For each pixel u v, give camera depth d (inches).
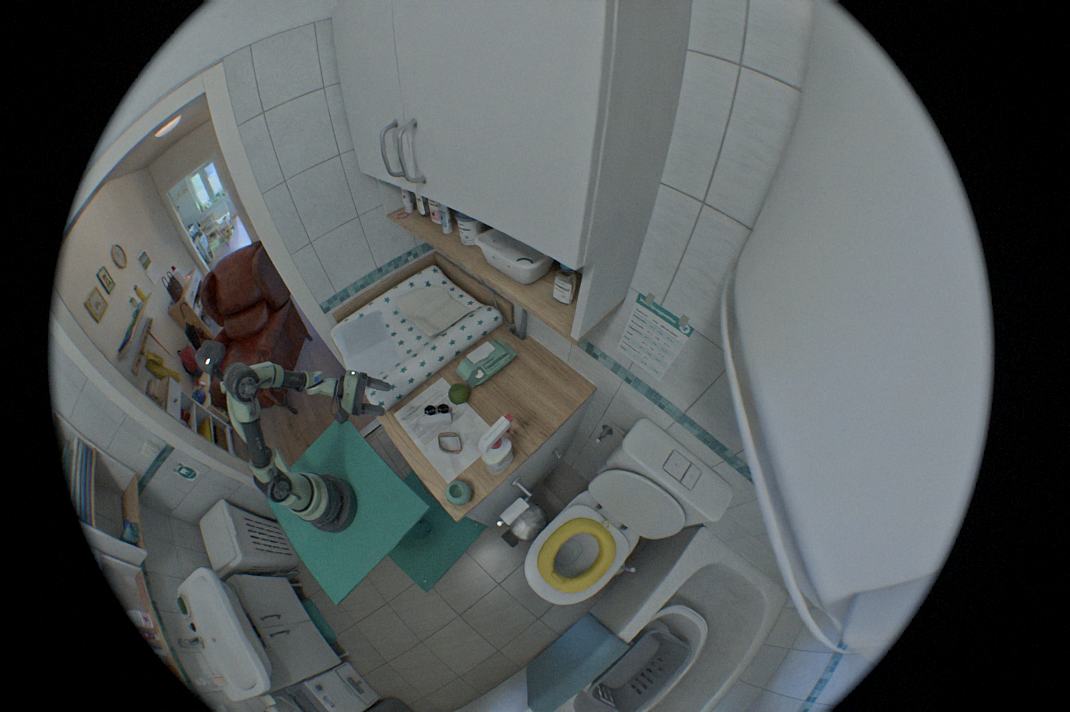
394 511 26.74
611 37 5.77
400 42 10.66
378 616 40.35
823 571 2.07
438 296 44.07
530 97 9.55
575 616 42.97
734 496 26.96
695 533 34.65
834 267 2.66
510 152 12.64
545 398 35.99
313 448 30.28
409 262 46.54
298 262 31.06
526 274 24.26
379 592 44.21
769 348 4.56
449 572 49.03
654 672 27.70
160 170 39.29
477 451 31.75
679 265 19.18
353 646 33.87
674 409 28.31
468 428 33.45
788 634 15.53
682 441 29.95
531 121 10.50
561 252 14.84
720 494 25.80
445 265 48.06
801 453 3.30
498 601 45.44
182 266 72.75
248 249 55.56
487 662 35.93
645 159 12.85
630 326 26.75
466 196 17.63
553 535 40.34
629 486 32.55
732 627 26.47
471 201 17.61
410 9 7.99
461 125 13.44
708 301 18.81
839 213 2.31
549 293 25.10
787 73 5.04
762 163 10.08
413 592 45.31
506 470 30.49
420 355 36.10
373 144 22.36
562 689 20.32
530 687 23.82
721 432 24.37
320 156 24.54
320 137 22.80
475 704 25.72
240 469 37.32
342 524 23.72
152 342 40.15
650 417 32.27
